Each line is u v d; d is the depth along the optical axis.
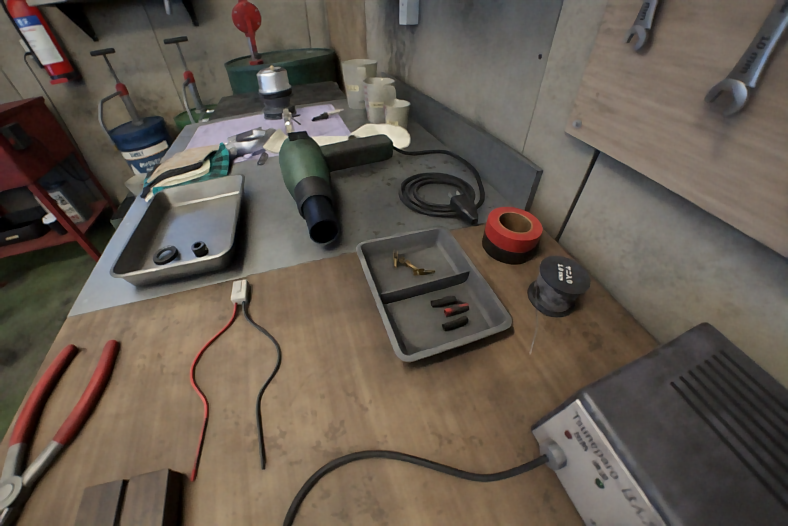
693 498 0.101
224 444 0.193
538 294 0.278
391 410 0.215
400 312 0.280
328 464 0.183
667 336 0.240
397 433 0.202
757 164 0.148
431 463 0.183
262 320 0.275
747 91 0.137
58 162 1.275
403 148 0.555
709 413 0.125
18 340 1.150
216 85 1.593
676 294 0.226
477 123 0.466
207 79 1.555
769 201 0.147
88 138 1.519
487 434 0.199
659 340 0.248
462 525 0.159
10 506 0.149
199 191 0.429
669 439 0.118
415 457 0.186
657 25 0.179
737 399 0.128
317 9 1.491
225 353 0.249
